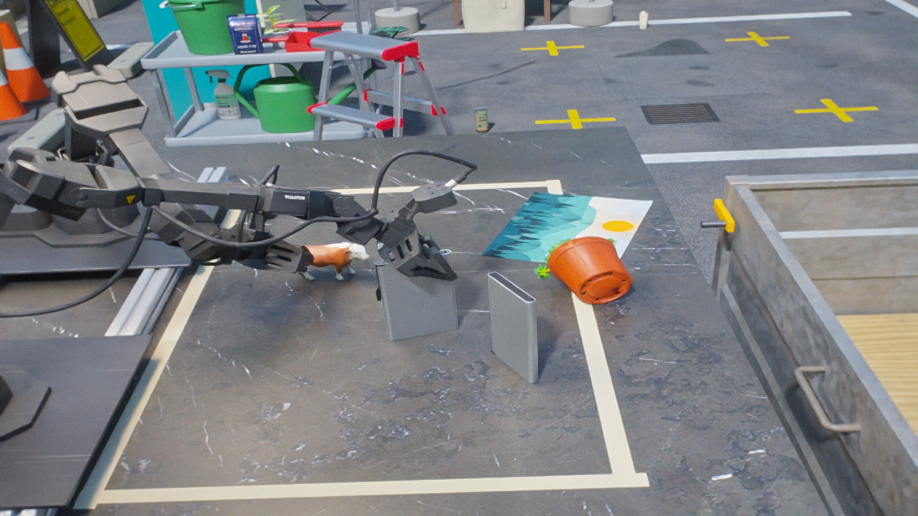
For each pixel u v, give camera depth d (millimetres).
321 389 1281
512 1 5883
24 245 1649
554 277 1528
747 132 4175
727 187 1755
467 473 1111
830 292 1899
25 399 1211
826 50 5257
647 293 1466
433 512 1056
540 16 6340
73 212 1065
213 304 1508
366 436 1184
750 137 4118
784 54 5231
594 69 5166
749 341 1695
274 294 1527
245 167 2043
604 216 1723
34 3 5303
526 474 1104
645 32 5817
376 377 1300
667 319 1395
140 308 1436
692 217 3429
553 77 5073
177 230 1313
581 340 1356
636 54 5387
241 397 1274
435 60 5500
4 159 4374
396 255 1259
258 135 3870
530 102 4713
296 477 1121
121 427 1228
